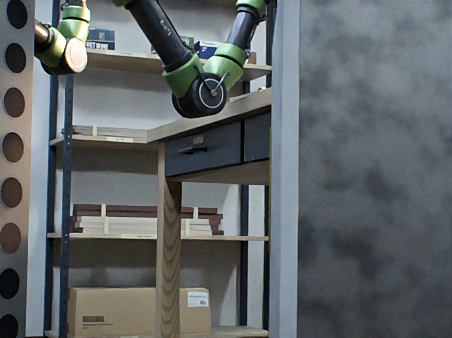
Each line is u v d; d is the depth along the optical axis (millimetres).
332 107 1031
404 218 1020
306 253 1020
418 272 1015
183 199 4395
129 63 4111
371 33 1036
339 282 1017
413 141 1026
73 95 4213
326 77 1034
